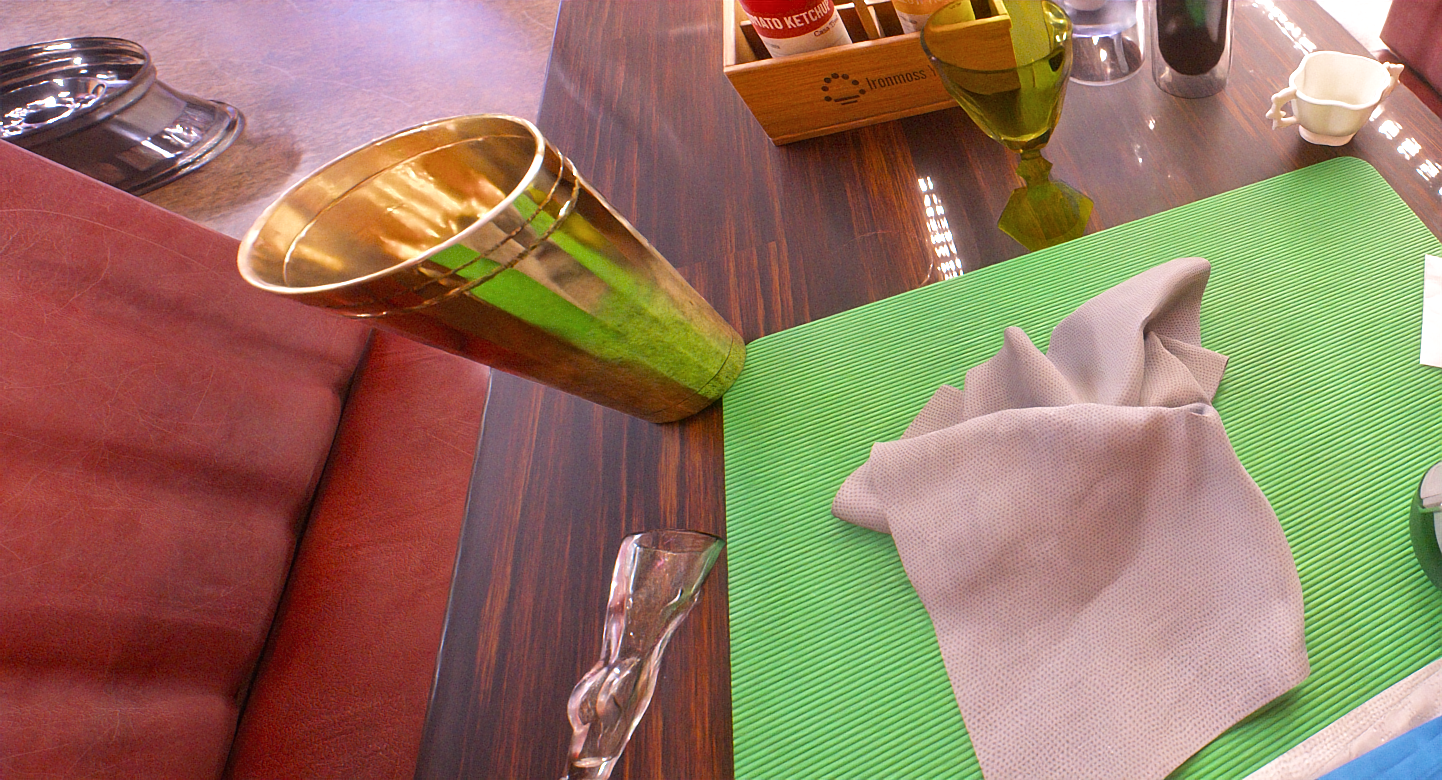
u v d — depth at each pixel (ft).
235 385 1.856
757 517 1.084
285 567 1.804
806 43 1.530
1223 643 0.982
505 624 0.983
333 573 1.878
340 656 1.754
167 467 1.669
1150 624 1.012
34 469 1.480
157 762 1.449
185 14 5.811
